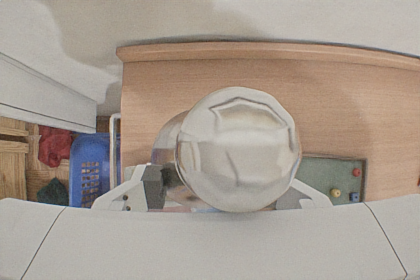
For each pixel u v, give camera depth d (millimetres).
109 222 79
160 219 82
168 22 388
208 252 69
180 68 475
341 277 58
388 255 61
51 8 293
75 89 744
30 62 474
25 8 272
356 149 470
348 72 482
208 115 70
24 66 476
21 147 1224
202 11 360
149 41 455
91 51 473
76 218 79
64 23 345
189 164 71
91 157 1211
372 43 443
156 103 469
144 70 473
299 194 108
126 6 329
